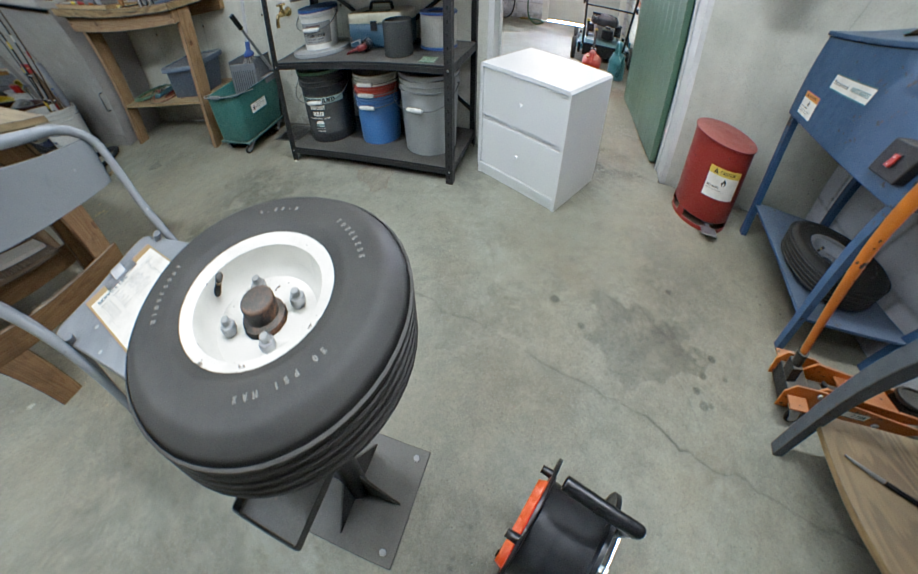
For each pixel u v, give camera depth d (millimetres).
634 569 773
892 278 1088
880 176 758
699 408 1047
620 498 631
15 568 724
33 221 630
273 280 521
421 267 1449
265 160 2041
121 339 645
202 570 741
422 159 1817
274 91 2124
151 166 2151
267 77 2006
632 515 863
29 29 1987
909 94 759
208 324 455
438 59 1508
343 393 358
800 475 866
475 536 852
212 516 837
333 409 350
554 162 1541
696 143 1478
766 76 1316
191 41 1755
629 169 1947
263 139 2230
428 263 1463
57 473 859
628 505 881
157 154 2269
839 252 1155
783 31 1188
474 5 1598
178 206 1786
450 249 1514
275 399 340
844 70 940
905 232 1076
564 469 956
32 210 626
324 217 522
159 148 2336
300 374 359
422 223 1622
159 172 2076
